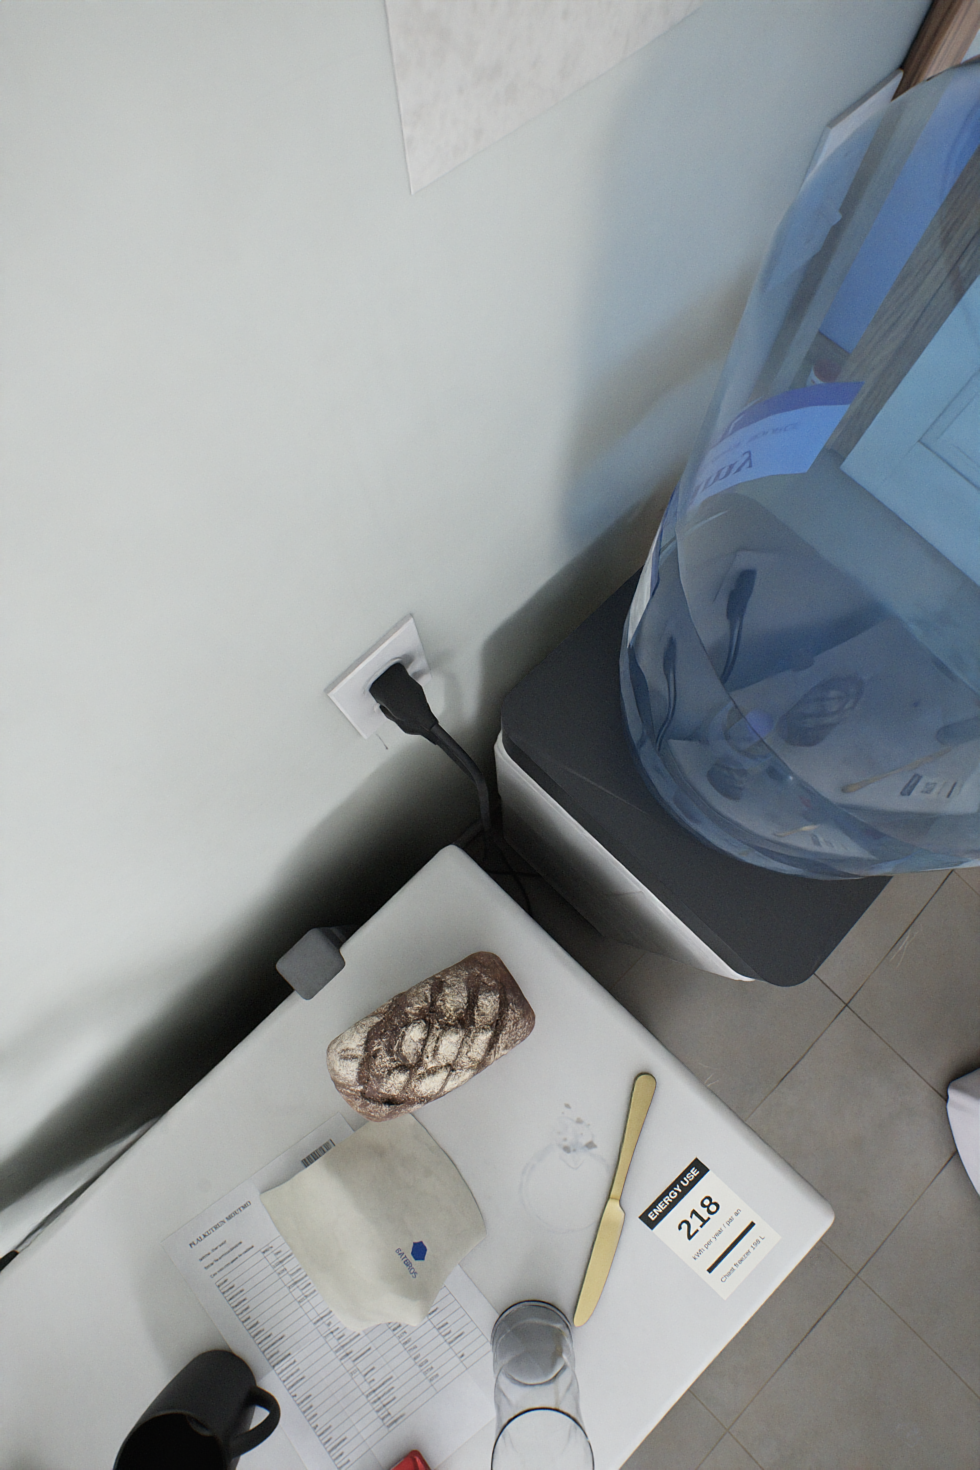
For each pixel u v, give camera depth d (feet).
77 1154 2.917
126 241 0.475
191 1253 1.854
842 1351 4.053
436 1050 1.689
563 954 2.074
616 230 0.918
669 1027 4.593
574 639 1.858
